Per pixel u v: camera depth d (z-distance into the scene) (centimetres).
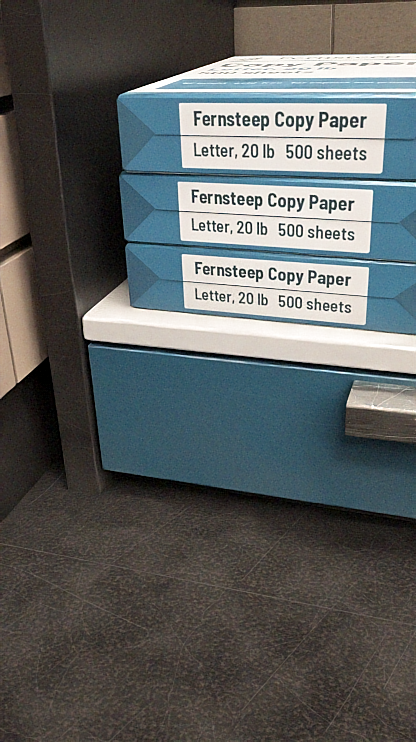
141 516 60.4
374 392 50.0
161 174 51.9
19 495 62.7
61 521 60.3
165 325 54.4
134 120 50.4
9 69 49.3
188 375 55.6
